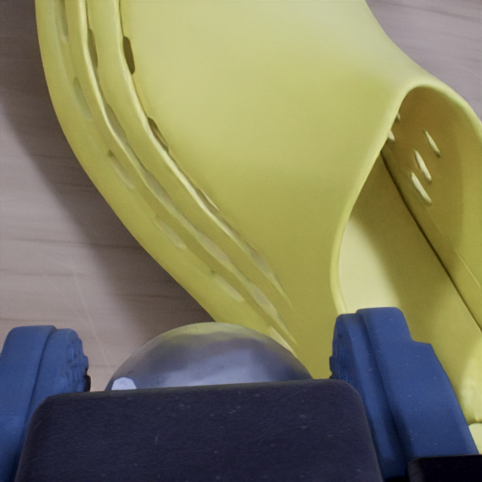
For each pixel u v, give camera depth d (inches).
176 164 11.41
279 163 10.67
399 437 5.06
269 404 3.47
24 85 12.84
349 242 13.19
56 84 12.01
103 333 12.92
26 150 12.77
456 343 13.49
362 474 3.13
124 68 11.31
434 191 12.82
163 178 11.50
